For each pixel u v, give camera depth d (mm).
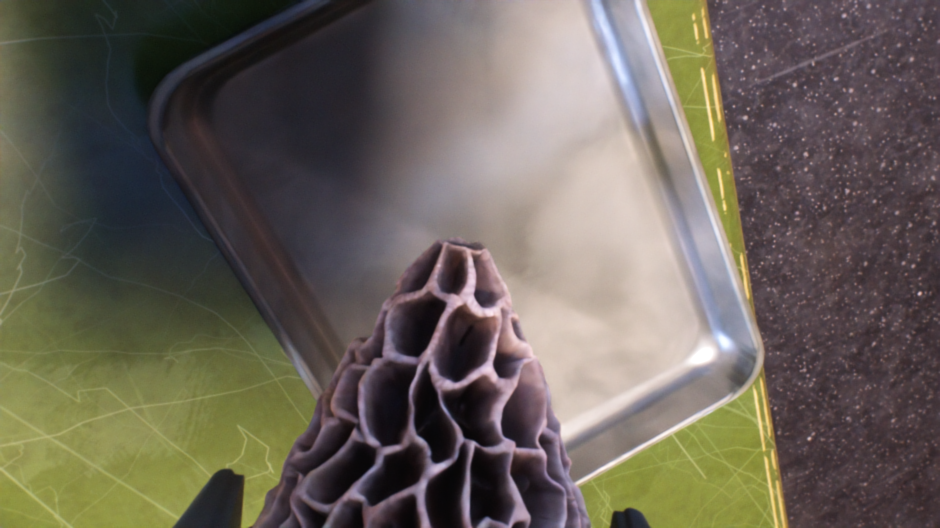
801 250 1546
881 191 1542
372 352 122
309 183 272
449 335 119
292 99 262
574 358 318
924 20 1443
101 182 261
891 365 1691
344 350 295
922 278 1633
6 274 264
